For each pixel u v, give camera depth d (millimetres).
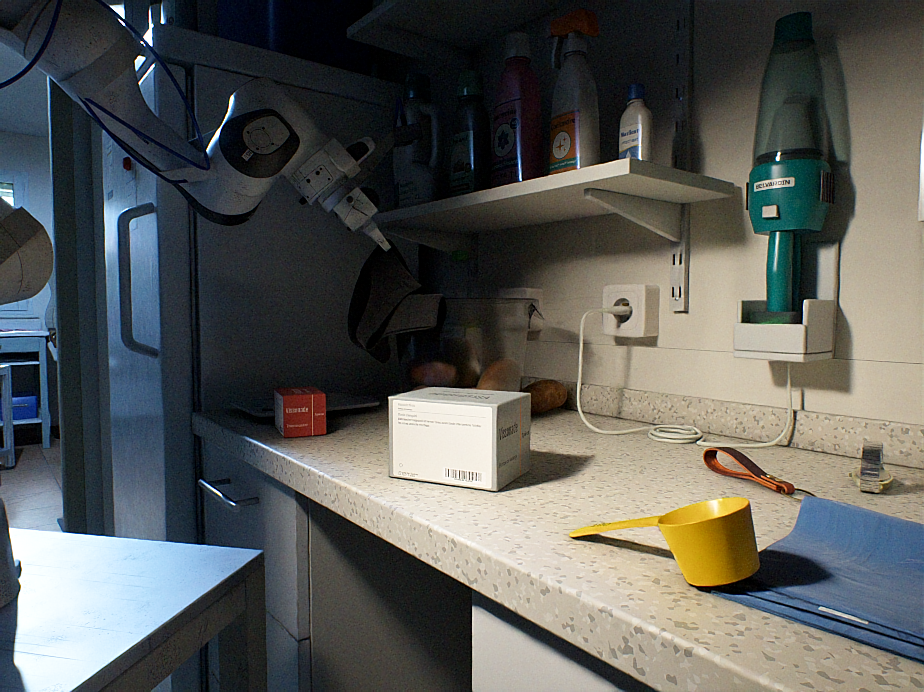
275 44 1297
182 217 1106
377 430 947
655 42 992
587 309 1122
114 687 502
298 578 823
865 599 382
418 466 667
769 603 386
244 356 1186
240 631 698
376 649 901
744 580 412
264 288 1204
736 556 396
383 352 986
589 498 611
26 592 617
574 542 496
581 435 913
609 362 1087
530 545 490
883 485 636
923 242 724
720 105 911
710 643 346
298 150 883
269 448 827
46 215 5152
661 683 360
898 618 357
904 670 319
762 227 787
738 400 907
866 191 768
